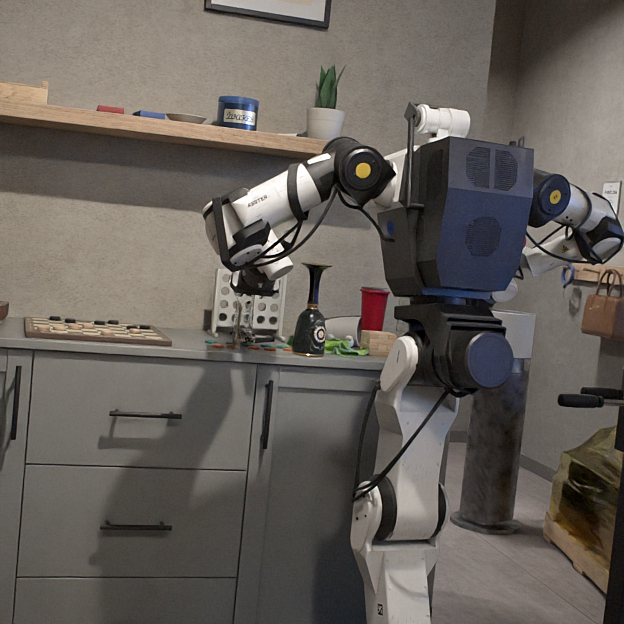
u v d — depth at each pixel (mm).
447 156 1889
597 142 5183
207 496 2392
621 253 4888
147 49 2716
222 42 2768
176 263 2791
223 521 2409
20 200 2663
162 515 2367
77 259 2717
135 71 2713
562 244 2362
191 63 2751
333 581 2509
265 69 2808
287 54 2820
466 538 4150
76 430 2294
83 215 2711
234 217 1976
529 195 1956
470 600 3406
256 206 1939
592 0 5342
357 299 2945
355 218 2920
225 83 2781
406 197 1946
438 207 1908
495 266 1963
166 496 2365
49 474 2287
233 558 2424
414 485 2101
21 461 2267
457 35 2952
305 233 2883
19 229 2670
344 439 2481
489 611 3318
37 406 2266
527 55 6038
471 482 4316
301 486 2462
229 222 1971
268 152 2742
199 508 2390
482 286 1962
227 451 2395
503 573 3734
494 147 1925
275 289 2418
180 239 2788
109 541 2339
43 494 2288
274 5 2783
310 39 2834
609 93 5106
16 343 2229
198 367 2357
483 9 2966
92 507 2321
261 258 2171
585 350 5142
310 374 2434
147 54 2717
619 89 5018
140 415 2287
